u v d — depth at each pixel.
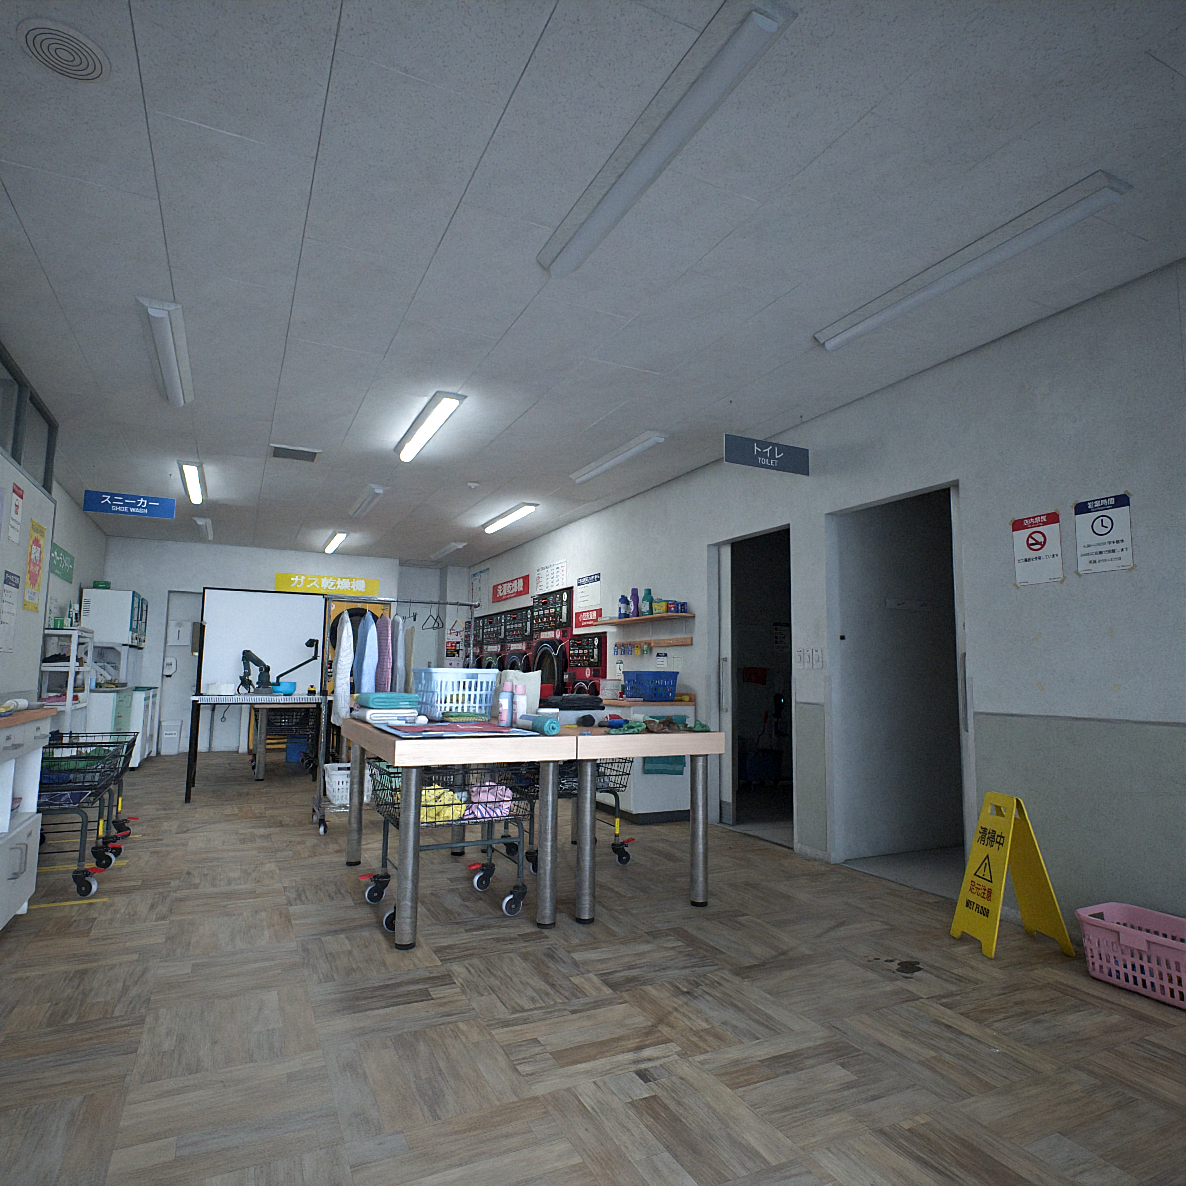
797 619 4.512
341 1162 1.568
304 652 7.066
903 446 3.863
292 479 6.113
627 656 6.424
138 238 2.717
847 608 4.438
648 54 1.880
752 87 1.980
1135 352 2.876
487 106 2.060
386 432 4.877
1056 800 3.043
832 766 4.207
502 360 3.729
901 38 1.822
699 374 3.868
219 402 4.374
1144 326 2.852
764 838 4.778
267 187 2.419
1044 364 3.203
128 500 5.852
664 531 5.989
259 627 6.913
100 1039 2.072
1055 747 3.060
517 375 3.914
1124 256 2.741
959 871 4.025
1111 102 2.014
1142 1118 1.768
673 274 2.908
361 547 9.414
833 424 4.335
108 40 1.861
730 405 4.303
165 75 1.968
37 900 3.297
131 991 2.382
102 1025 2.153
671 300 3.110
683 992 2.435
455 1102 1.793
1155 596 2.762
